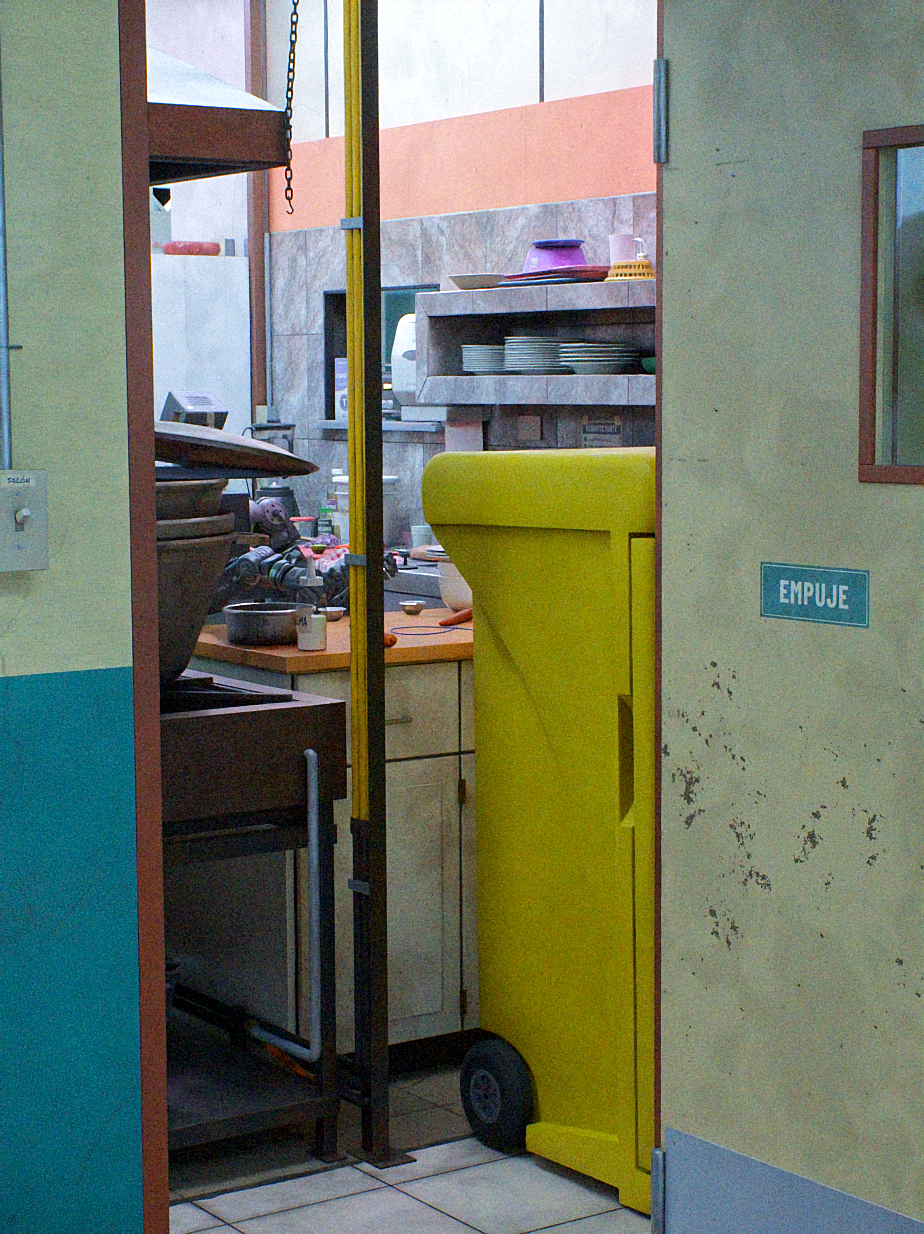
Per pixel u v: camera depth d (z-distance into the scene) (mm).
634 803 4015
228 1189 4227
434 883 4842
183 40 8704
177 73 5643
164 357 8158
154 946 2844
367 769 4293
